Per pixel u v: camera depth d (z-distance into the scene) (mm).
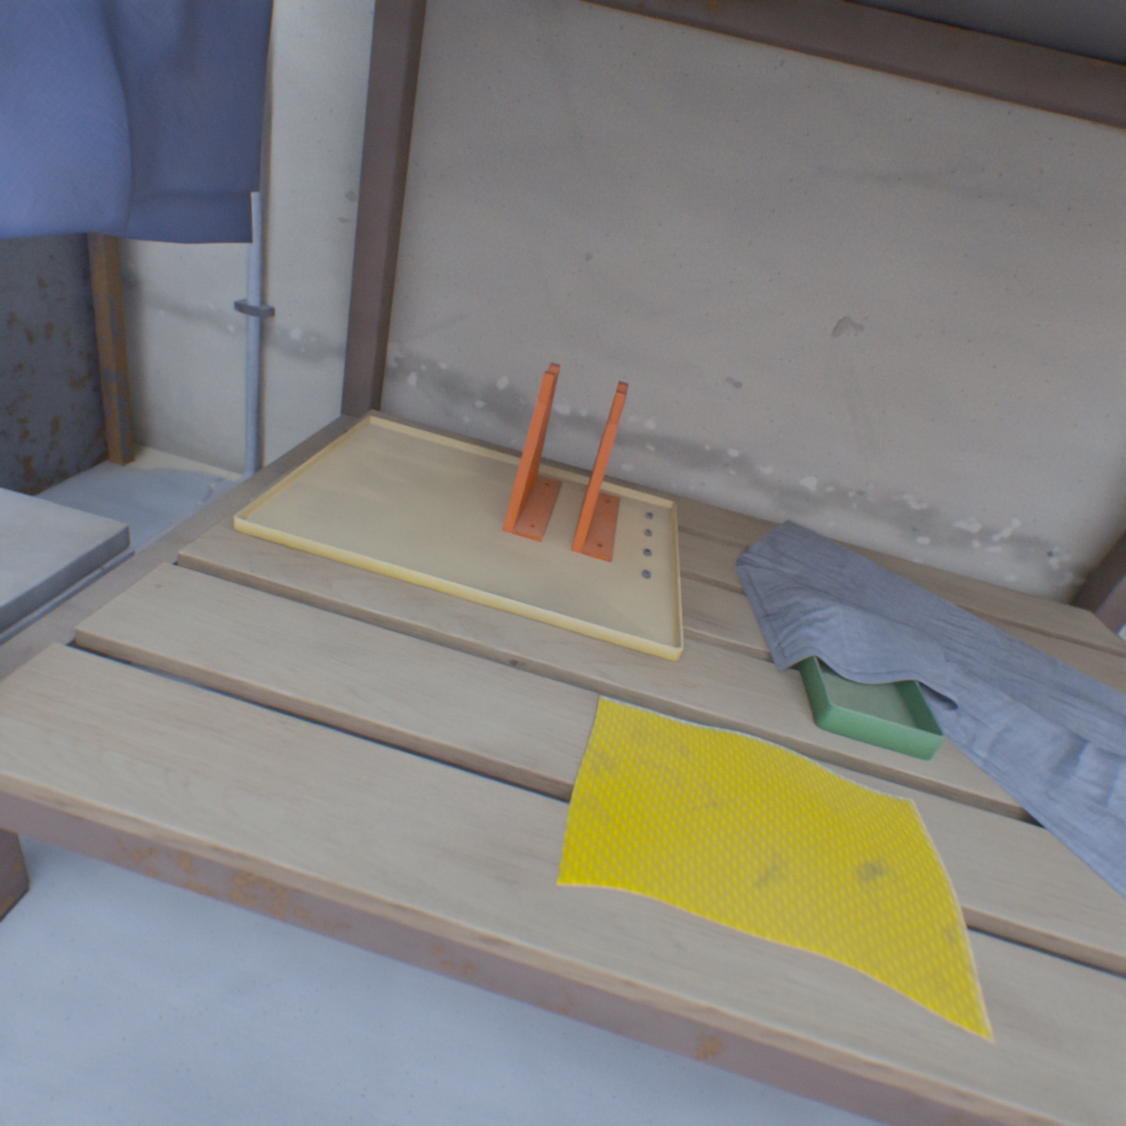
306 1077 422
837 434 867
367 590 549
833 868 408
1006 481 854
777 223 773
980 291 765
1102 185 702
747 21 644
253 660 453
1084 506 850
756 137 739
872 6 624
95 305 898
